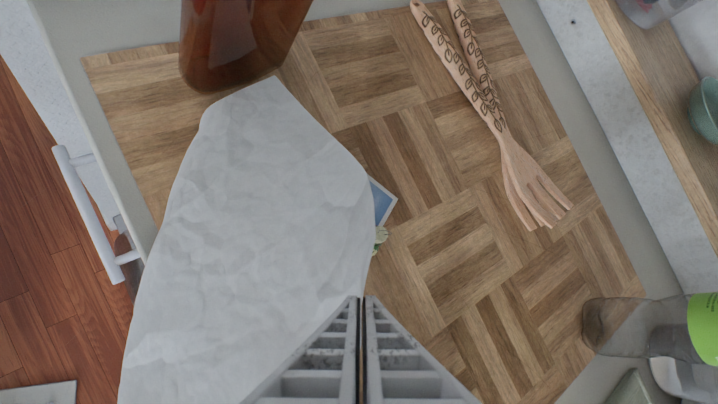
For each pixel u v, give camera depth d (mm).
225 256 230
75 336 954
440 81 434
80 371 942
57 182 1016
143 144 283
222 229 239
